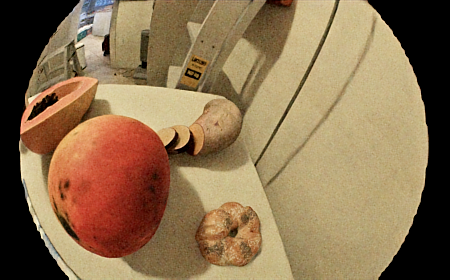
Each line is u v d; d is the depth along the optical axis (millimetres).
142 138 90
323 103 194
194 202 173
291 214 251
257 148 362
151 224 77
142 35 1183
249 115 394
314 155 214
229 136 192
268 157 323
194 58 295
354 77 137
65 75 490
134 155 75
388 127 98
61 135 103
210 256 124
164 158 110
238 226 157
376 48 83
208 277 119
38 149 64
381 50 76
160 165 97
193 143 201
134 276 89
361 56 115
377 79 102
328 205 181
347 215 147
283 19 239
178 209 159
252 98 379
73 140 54
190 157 213
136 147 80
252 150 382
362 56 113
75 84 144
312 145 217
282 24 246
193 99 308
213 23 235
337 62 157
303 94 229
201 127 189
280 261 157
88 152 54
